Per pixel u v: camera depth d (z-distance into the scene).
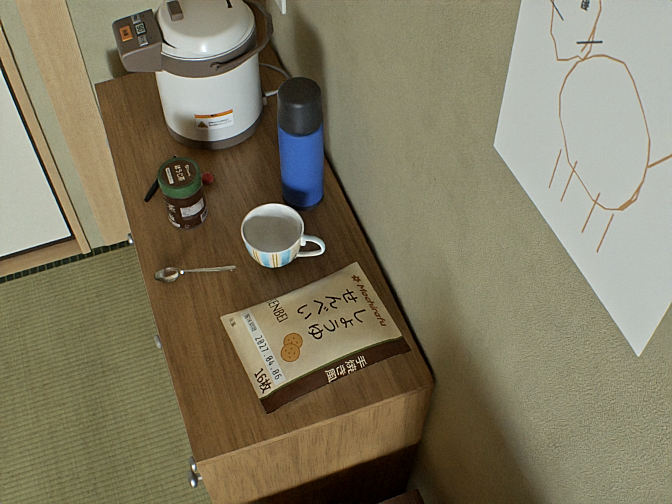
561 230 0.699
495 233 0.847
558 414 0.820
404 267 1.215
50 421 1.886
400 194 1.128
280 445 1.181
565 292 0.729
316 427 1.176
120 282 2.128
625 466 0.705
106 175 1.977
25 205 2.019
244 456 1.164
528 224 0.763
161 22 1.294
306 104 1.182
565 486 0.853
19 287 2.110
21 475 1.801
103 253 2.184
